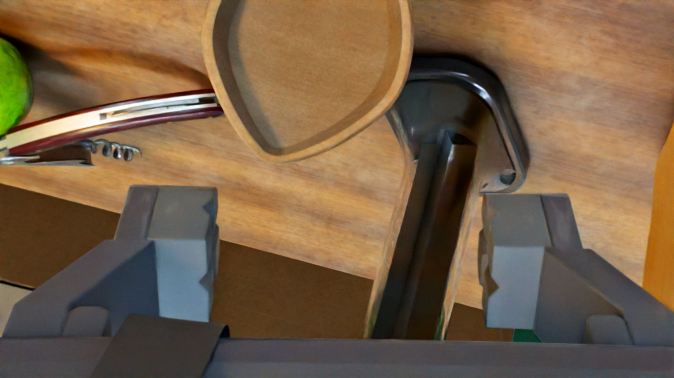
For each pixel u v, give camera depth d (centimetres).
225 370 15.2
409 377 15.3
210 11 42.0
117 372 14.9
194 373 15.0
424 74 48.9
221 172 62.2
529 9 45.5
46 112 61.4
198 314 19.8
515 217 19.7
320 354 15.6
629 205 55.2
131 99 54.5
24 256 185.4
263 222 65.7
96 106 54.5
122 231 19.0
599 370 15.5
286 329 182.7
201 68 54.5
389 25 43.0
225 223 67.0
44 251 186.1
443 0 46.3
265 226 66.1
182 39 53.0
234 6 42.9
